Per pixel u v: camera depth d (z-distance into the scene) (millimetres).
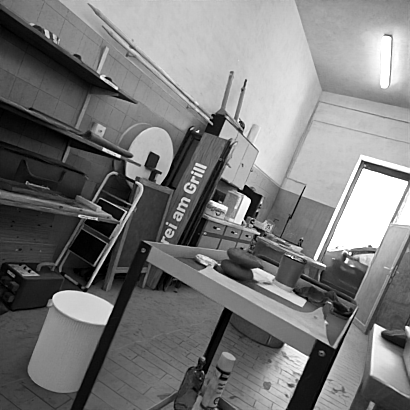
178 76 3248
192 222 3474
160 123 3270
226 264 1052
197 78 3489
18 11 1968
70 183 2291
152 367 2006
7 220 2283
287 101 5584
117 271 2858
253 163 4896
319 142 6673
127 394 1685
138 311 2692
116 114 2799
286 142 6246
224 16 3482
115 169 2978
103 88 2455
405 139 6038
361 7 4172
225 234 4016
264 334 3110
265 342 3118
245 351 2812
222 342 2791
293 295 1197
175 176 3582
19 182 2000
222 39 3591
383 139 6190
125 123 2912
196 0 3082
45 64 2194
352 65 5472
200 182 3402
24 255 2376
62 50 1914
